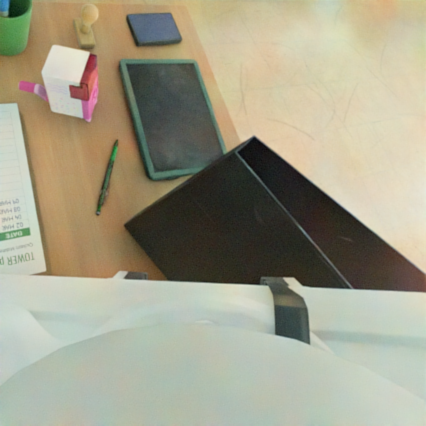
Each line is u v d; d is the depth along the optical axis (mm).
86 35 656
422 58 2576
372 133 2075
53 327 90
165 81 685
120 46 696
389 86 2307
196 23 1908
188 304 62
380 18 2580
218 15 1992
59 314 94
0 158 536
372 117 2130
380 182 1946
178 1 1922
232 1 2078
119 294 108
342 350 76
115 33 704
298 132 1871
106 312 94
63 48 529
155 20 735
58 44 649
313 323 85
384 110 2195
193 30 781
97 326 90
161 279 556
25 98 589
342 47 2287
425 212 1982
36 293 110
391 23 2607
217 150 667
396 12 2692
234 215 335
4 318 63
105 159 598
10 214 512
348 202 1811
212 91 735
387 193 1933
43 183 548
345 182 1855
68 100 553
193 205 378
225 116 723
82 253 530
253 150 313
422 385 58
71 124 600
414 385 58
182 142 647
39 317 95
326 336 81
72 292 111
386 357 73
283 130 1839
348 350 76
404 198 1965
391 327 82
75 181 567
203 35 1893
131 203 585
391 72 2374
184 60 718
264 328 59
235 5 2074
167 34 732
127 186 594
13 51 598
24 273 490
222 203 338
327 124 1971
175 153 633
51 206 540
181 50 747
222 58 1879
